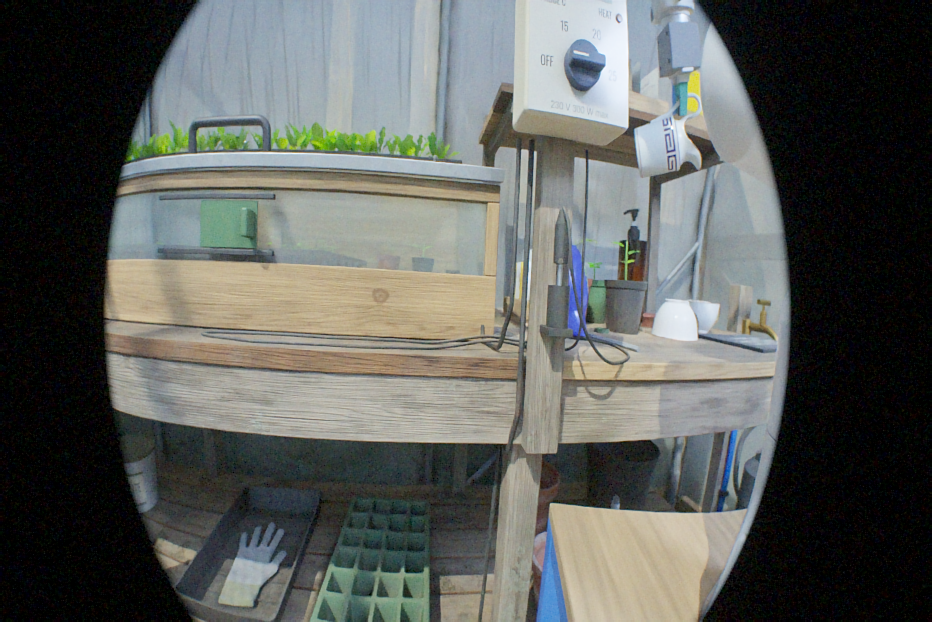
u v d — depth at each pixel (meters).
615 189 1.206
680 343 0.535
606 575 0.273
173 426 1.291
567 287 0.315
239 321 0.409
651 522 0.338
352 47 0.985
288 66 0.991
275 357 0.339
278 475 1.211
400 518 0.818
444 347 0.378
